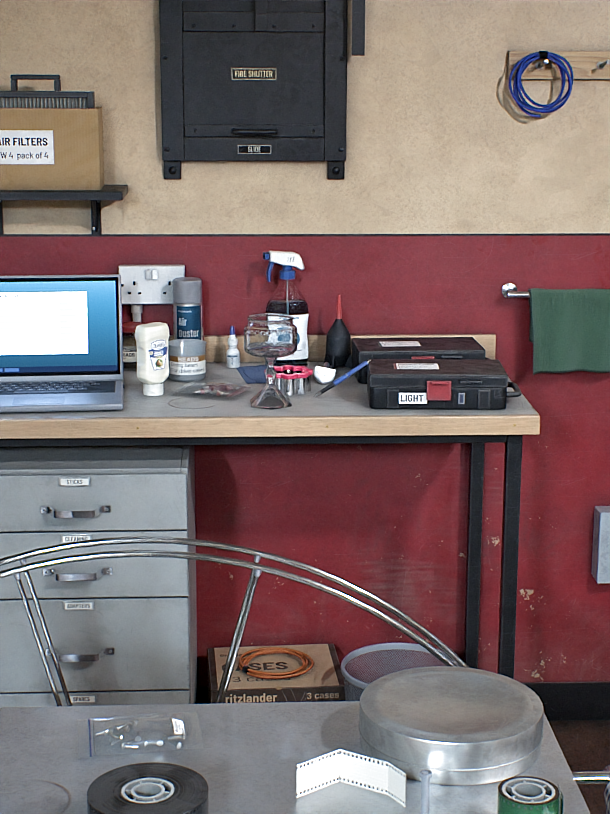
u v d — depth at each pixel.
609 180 3.396
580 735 3.611
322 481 3.525
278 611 3.594
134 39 3.277
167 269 3.359
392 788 1.483
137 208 3.360
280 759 1.564
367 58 3.309
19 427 2.899
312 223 3.386
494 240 3.414
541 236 3.417
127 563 3.003
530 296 3.369
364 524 3.554
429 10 3.292
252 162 3.349
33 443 2.958
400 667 3.641
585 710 3.685
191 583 3.174
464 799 1.484
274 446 3.500
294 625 3.604
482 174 3.379
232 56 3.281
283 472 3.516
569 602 3.623
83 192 3.179
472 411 2.978
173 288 3.318
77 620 3.026
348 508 3.543
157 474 2.966
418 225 3.399
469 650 3.580
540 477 3.548
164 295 3.372
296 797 1.486
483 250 3.419
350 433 2.933
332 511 3.543
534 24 3.310
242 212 3.373
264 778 1.524
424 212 3.392
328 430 2.929
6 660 3.038
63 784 1.511
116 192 3.182
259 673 3.386
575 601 3.623
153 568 3.008
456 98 3.338
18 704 3.061
